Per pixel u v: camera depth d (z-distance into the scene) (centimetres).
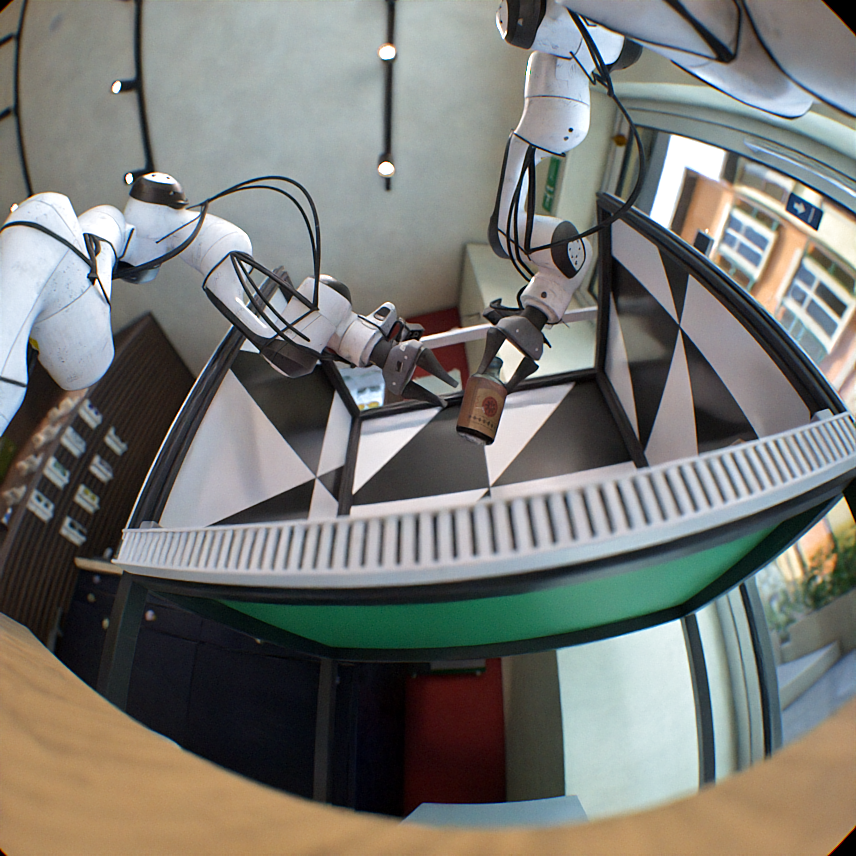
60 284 21.9
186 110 133.3
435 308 261.1
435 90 143.8
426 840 6.0
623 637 68.7
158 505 40.0
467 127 161.4
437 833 6.5
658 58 47.8
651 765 45.4
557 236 50.9
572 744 52.8
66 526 147.6
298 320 52.8
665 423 69.2
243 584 26.8
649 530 18.5
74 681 13.6
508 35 27.5
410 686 109.6
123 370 219.8
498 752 85.9
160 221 45.1
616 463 88.2
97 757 5.2
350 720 73.0
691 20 6.0
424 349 62.3
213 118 142.7
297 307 53.5
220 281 52.5
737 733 43.5
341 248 223.8
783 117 9.3
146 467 236.0
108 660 24.8
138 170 143.2
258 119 149.7
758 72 6.4
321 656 68.6
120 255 43.2
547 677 69.4
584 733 54.2
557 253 52.5
